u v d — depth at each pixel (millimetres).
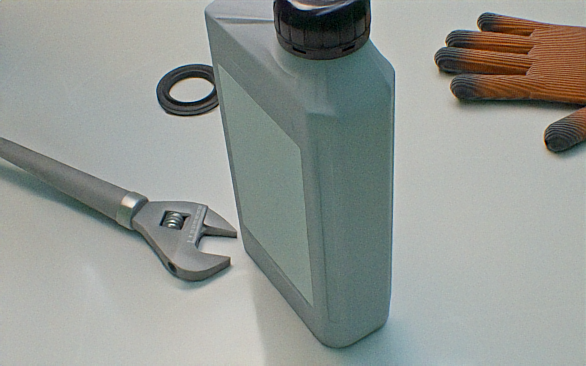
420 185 653
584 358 547
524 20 738
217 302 598
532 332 563
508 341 560
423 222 630
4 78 772
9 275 626
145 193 668
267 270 598
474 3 790
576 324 564
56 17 825
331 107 421
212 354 572
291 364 562
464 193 644
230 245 629
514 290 585
